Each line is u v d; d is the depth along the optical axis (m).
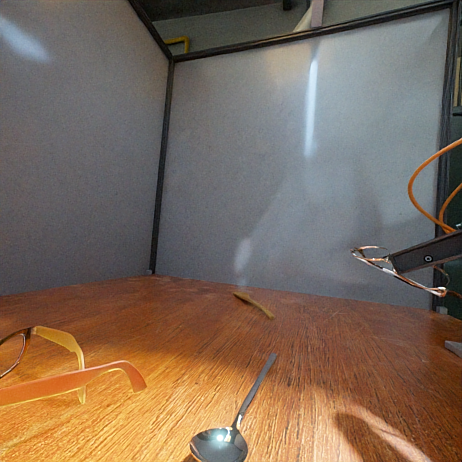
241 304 0.588
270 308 0.571
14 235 0.517
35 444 0.163
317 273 0.802
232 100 0.936
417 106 0.746
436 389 0.270
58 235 0.607
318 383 0.259
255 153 0.893
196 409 0.204
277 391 0.239
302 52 0.865
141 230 0.917
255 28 1.222
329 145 0.816
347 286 0.772
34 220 0.552
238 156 0.913
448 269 0.936
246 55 0.930
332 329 0.447
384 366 0.313
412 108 0.750
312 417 0.206
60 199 0.606
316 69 0.846
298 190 0.838
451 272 0.933
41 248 0.570
